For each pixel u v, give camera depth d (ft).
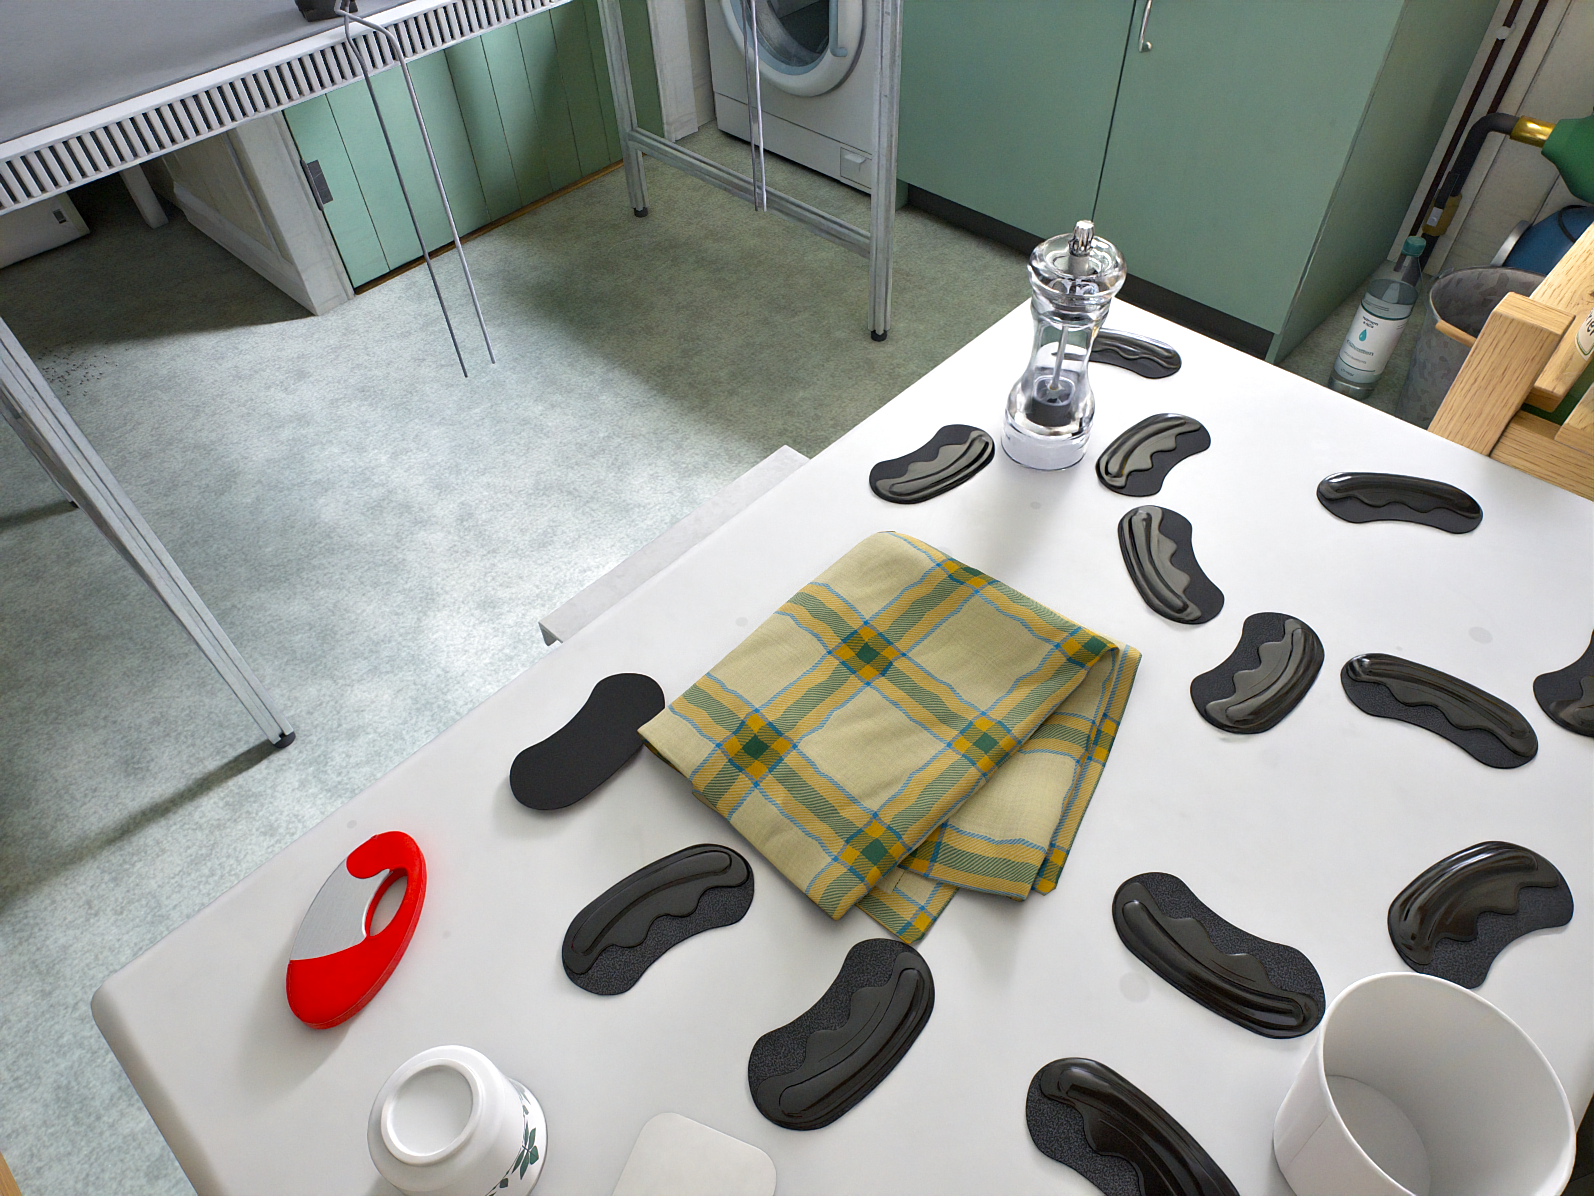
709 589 2.067
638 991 1.549
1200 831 1.691
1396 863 1.645
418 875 1.650
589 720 1.853
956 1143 1.402
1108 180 6.835
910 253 7.988
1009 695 1.805
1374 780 1.742
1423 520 2.125
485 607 5.765
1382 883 1.624
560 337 7.411
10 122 3.187
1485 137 6.381
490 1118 1.266
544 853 1.702
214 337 7.543
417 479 6.473
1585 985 1.512
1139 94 6.357
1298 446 2.288
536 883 1.668
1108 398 2.416
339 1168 1.406
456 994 1.555
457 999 1.550
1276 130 5.920
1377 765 1.761
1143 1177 1.361
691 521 2.283
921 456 2.299
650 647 1.976
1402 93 5.889
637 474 6.440
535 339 7.404
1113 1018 1.503
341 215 7.478
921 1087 1.450
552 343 7.366
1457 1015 1.247
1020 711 1.775
